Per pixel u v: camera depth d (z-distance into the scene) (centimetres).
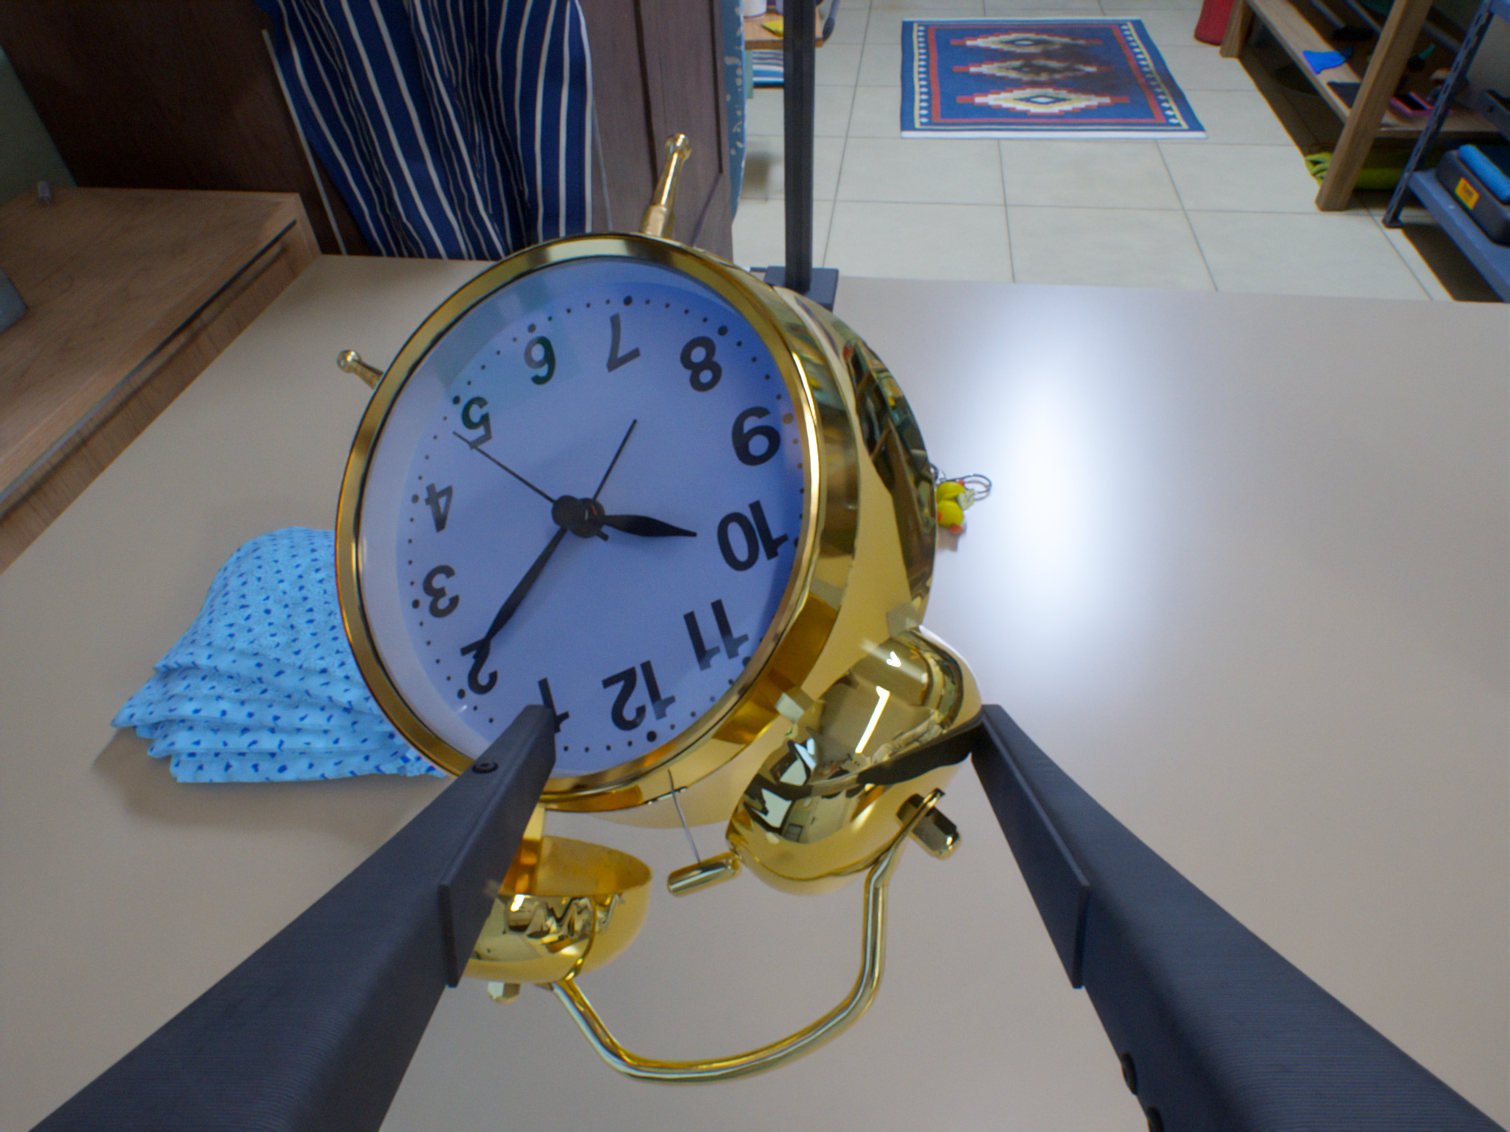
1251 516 57.0
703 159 175.1
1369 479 59.1
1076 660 49.6
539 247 18.1
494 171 95.4
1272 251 242.9
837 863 13.4
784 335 15.6
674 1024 37.3
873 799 12.9
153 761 47.0
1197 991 8.6
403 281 81.6
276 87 92.8
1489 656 48.9
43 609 54.8
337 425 66.8
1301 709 47.0
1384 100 236.8
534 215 91.7
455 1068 36.5
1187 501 58.2
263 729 45.3
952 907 40.4
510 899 15.0
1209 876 41.0
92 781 46.3
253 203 93.7
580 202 90.2
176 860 43.1
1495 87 242.7
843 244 253.5
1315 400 65.1
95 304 80.1
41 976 39.5
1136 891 10.2
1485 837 41.8
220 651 47.7
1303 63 278.4
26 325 78.0
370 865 10.8
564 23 81.1
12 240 89.5
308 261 98.6
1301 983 8.7
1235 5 337.6
